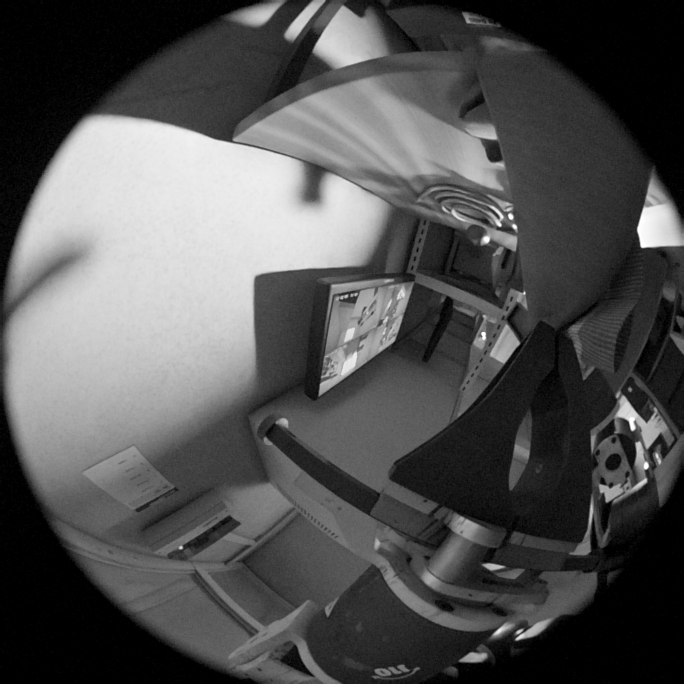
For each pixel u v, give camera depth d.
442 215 0.405
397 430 0.458
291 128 0.118
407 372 0.679
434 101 0.054
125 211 0.085
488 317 0.731
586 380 0.094
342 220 0.377
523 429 2.859
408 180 0.238
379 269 0.608
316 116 0.097
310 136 0.138
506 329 1.803
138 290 0.143
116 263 0.104
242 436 0.421
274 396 0.467
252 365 0.366
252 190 0.205
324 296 0.306
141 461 0.187
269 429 0.064
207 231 0.189
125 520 0.122
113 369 0.135
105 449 0.120
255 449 0.488
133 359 0.162
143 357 0.175
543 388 0.057
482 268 1.332
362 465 0.364
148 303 0.161
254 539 0.842
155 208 0.116
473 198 0.201
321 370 0.385
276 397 0.475
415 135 0.107
